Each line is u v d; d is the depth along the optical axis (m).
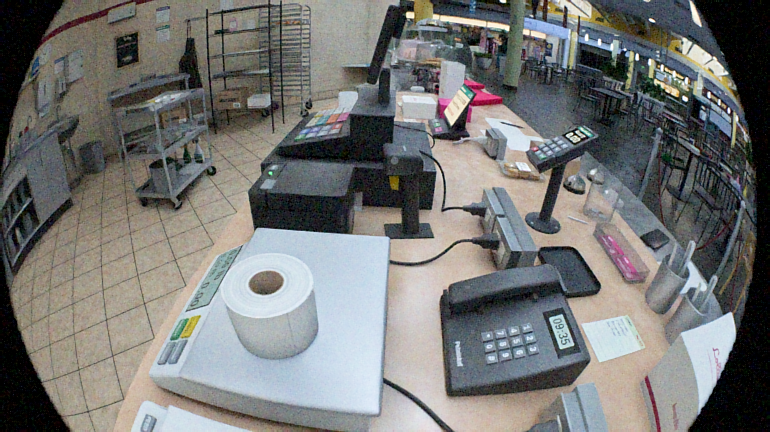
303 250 0.494
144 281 1.698
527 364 0.383
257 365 0.316
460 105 1.275
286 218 0.608
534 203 0.872
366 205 0.817
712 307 0.503
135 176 2.985
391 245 0.689
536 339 0.412
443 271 0.624
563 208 0.856
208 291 0.451
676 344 0.297
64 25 1.777
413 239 0.710
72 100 2.572
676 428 0.195
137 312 1.478
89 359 1.100
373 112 0.752
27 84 1.387
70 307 1.349
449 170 1.031
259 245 0.498
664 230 0.851
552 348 0.390
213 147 3.679
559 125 5.422
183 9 3.449
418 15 6.067
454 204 0.847
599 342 0.453
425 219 0.780
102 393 0.964
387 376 0.426
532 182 0.992
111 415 0.882
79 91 2.671
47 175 1.898
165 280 1.735
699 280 0.601
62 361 0.983
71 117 2.493
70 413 0.707
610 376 0.389
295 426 0.348
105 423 0.822
